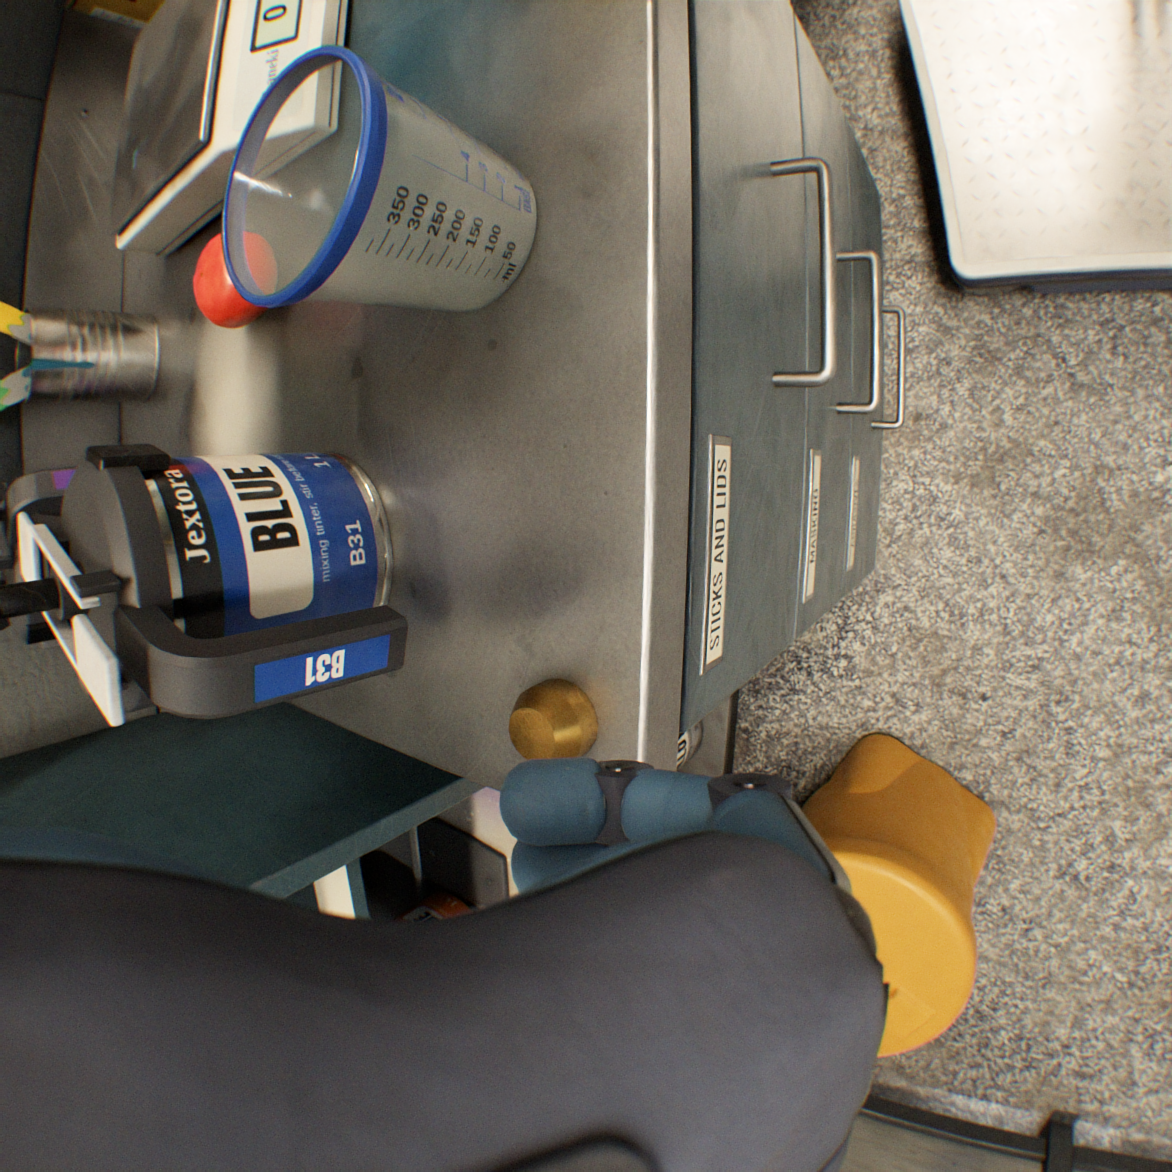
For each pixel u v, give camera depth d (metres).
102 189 0.461
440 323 0.280
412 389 0.296
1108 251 0.618
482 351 0.269
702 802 0.092
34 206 0.411
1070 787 0.887
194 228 0.384
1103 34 0.540
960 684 0.976
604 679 0.260
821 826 0.853
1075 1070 0.888
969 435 0.914
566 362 0.248
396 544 0.317
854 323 0.597
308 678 0.226
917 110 0.846
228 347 0.390
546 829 0.099
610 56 0.213
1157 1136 0.781
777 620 0.439
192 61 0.287
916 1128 0.984
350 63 0.158
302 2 0.270
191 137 0.290
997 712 0.946
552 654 0.273
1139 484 0.778
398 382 0.300
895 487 0.993
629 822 0.098
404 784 0.506
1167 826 0.794
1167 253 0.576
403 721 0.336
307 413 0.345
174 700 0.192
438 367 0.285
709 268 0.288
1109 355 0.772
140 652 0.192
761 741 1.190
